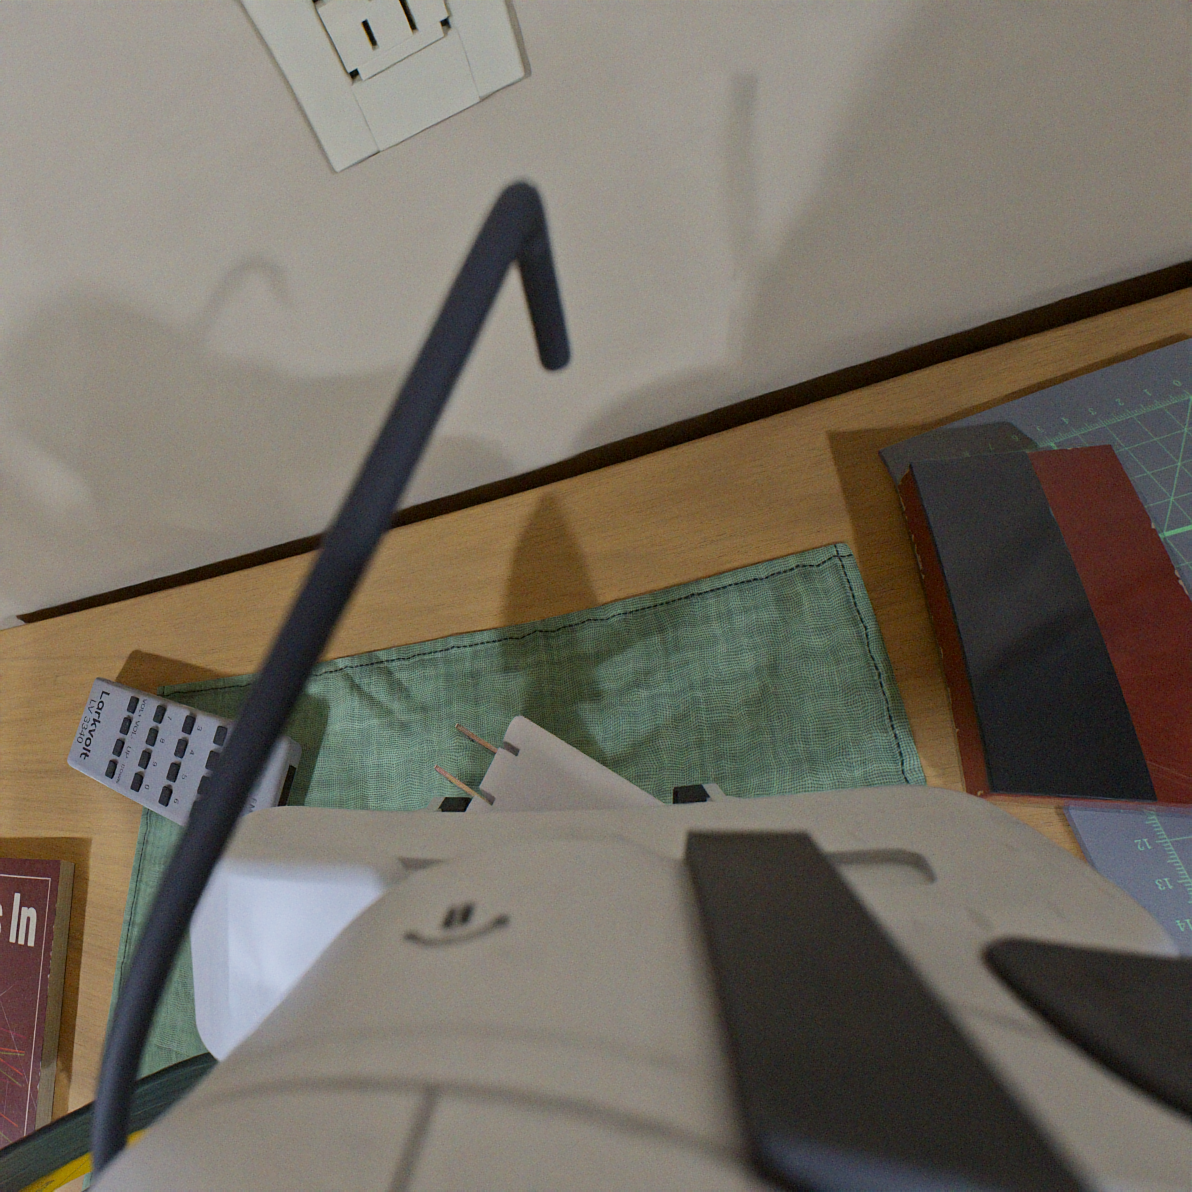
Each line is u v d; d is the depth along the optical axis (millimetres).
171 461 315
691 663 157
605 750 173
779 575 138
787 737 120
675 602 169
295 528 342
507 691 213
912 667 92
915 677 90
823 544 126
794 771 115
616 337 179
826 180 96
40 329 255
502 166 147
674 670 162
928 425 100
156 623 387
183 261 213
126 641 400
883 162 82
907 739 88
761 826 71
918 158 75
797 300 129
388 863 98
